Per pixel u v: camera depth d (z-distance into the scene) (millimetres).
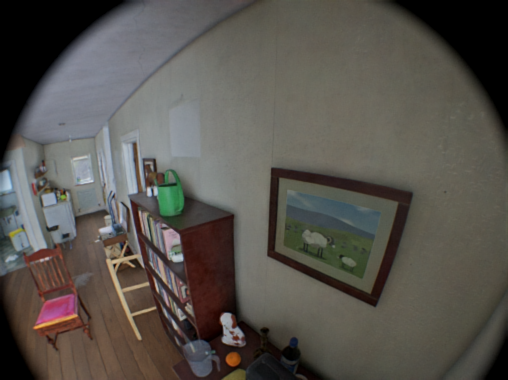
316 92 528
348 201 556
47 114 1534
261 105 677
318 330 786
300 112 585
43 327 1285
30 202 2498
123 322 1994
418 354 503
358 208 541
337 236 612
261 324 1069
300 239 717
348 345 696
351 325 667
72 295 1684
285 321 919
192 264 844
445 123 334
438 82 311
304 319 827
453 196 368
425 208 423
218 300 1033
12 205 3639
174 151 1235
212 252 908
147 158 1577
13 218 3732
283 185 702
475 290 363
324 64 479
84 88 1174
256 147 752
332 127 533
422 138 382
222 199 997
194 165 1101
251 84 676
